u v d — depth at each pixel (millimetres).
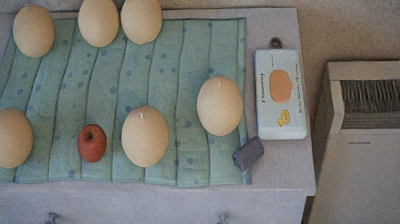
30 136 1027
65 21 1260
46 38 1155
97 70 1179
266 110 1070
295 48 1190
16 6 1292
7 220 1149
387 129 1335
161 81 1156
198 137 1077
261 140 1069
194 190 1019
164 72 1168
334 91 1326
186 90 1140
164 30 1231
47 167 1053
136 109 1004
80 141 1019
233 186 1019
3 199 1084
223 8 1286
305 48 1377
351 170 1471
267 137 1053
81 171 1046
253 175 1029
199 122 1096
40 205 1098
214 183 1020
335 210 1633
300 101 1078
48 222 1098
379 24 1311
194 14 1258
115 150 1068
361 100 1311
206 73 1162
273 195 1025
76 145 1078
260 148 1013
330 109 1333
